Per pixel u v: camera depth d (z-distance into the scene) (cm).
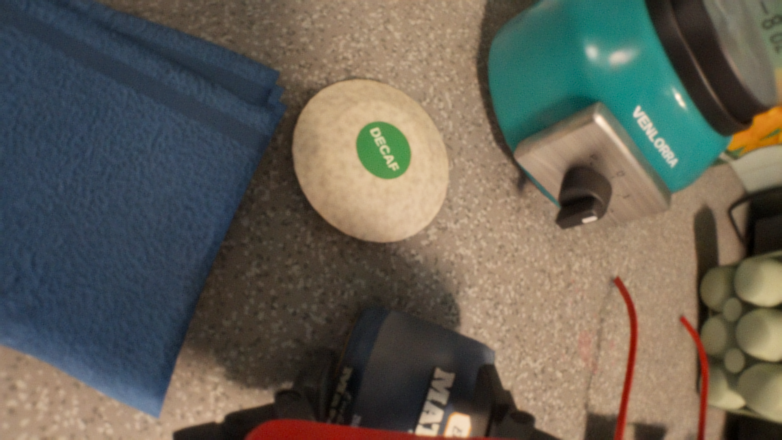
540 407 26.6
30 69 15.4
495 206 28.2
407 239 24.9
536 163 25.9
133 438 16.2
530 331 27.4
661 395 33.3
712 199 45.9
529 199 29.7
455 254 26.1
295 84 23.9
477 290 26.2
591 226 27.7
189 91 18.7
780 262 34.0
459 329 25.1
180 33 19.5
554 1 24.6
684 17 18.2
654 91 20.1
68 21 16.3
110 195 16.5
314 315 21.7
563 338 28.6
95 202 16.1
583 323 29.8
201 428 13.5
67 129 15.9
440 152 25.9
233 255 20.5
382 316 19.8
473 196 27.6
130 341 14.9
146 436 16.5
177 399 17.7
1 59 14.9
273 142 22.6
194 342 18.8
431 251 25.4
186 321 16.6
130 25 18.3
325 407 17.9
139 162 17.3
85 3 17.3
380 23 27.5
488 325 26.1
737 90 17.9
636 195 23.3
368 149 23.0
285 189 22.4
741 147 39.7
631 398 31.1
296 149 22.2
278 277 21.3
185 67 19.4
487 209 27.9
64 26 16.2
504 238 28.0
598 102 21.4
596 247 32.1
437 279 25.2
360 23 26.8
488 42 31.6
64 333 13.7
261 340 20.2
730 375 33.6
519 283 27.8
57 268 14.5
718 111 19.0
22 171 14.7
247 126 19.6
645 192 22.7
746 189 53.8
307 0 25.4
